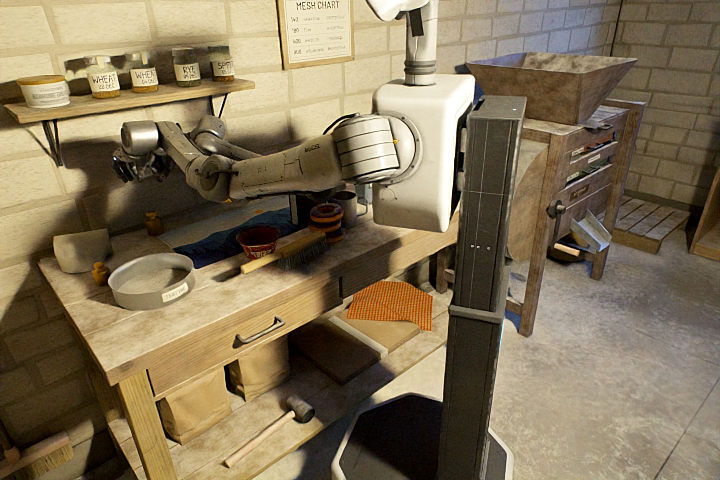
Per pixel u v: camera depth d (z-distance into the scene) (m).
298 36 1.739
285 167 0.914
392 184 0.943
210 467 1.503
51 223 1.426
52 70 1.306
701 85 3.170
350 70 1.974
